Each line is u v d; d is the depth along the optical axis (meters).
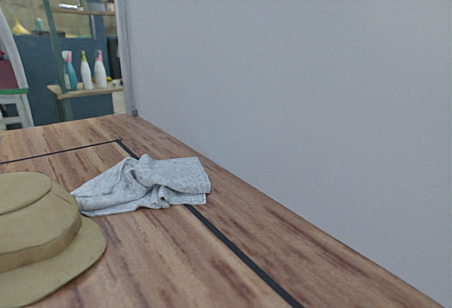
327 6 0.424
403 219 0.403
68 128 0.996
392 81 0.376
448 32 0.321
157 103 0.995
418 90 0.353
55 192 0.477
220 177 0.701
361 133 0.426
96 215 0.540
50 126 1.009
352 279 0.422
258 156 0.625
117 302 0.372
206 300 0.381
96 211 0.549
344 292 0.400
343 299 0.389
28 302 0.368
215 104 0.714
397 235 0.415
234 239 0.495
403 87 0.366
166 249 0.467
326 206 0.508
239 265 0.441
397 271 0.427
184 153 0.830
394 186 0.404
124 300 0.376
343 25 0.412
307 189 0.534
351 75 0.419
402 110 0.374
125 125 1.048
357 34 0.399
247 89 0.606
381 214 0.428
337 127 0.456
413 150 0.373
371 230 0.447
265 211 0.575
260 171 0.631
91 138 0.915
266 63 0.547
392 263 0.431
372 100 0.403
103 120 1.094
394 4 0.354
